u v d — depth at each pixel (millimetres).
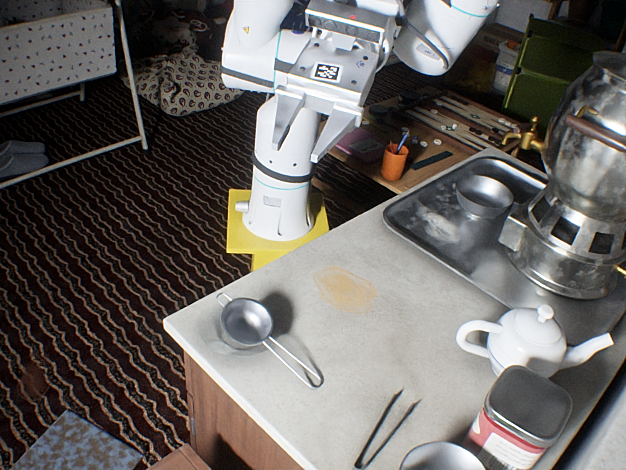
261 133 1057
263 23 911
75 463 1190
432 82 3215
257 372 704
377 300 830
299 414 661
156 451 1249
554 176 808
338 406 676
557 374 747
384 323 794
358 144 1852
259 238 1174
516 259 920
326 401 680
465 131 2032
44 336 1470
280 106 578
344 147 1825
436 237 963
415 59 726
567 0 3256
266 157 1077
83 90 2500
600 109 711
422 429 660
